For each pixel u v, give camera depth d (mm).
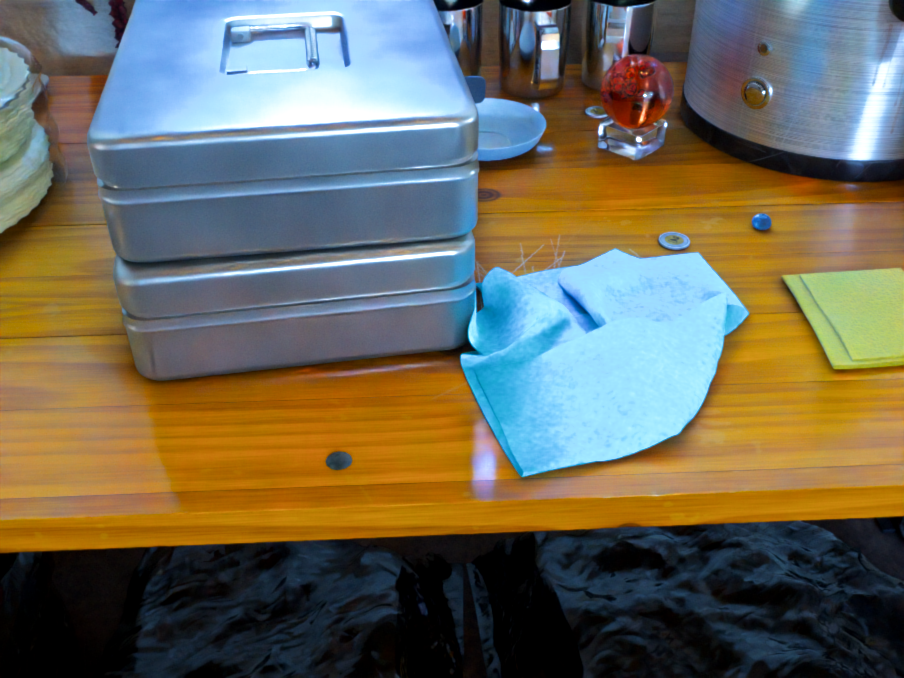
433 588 1365
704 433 632
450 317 681
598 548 1267
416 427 638
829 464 608
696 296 751
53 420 645
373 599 1189
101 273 790
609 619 1148
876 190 896
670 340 684
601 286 747
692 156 954
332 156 600
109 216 609
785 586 1178
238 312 649
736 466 607
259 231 624
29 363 695
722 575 1219
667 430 614
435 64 666
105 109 607
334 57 710
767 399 659
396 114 599
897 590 1185
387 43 699
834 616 1148
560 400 654
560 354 683
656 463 610
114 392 668
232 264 632
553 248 817
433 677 1341
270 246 631
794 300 754
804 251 812
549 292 761
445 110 604
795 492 593
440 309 675
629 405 632
